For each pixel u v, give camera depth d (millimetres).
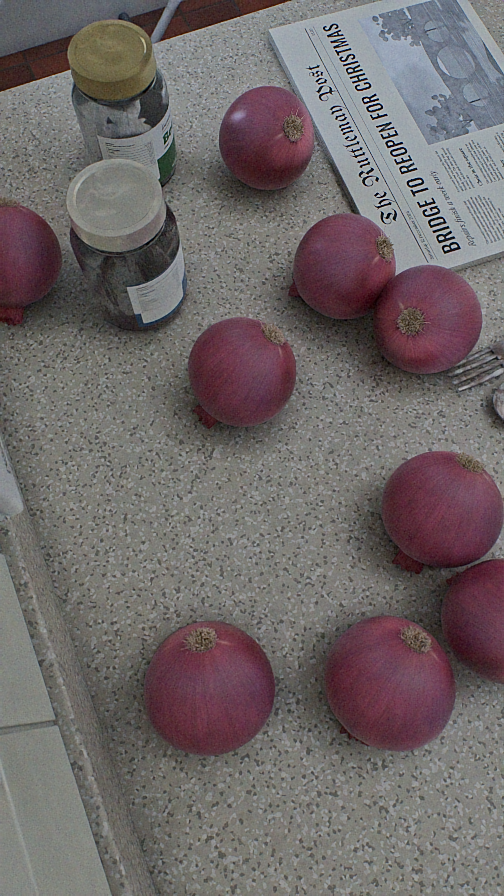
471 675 438
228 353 434
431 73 603
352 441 493
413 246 540
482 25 623
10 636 349
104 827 354
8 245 465
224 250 548
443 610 412
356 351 518
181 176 574
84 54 472
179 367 512
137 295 470
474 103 591
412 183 561
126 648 443
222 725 364
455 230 545
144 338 521
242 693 367
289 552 465
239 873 399
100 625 448
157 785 415
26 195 566
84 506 475
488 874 400
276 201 565
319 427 496
